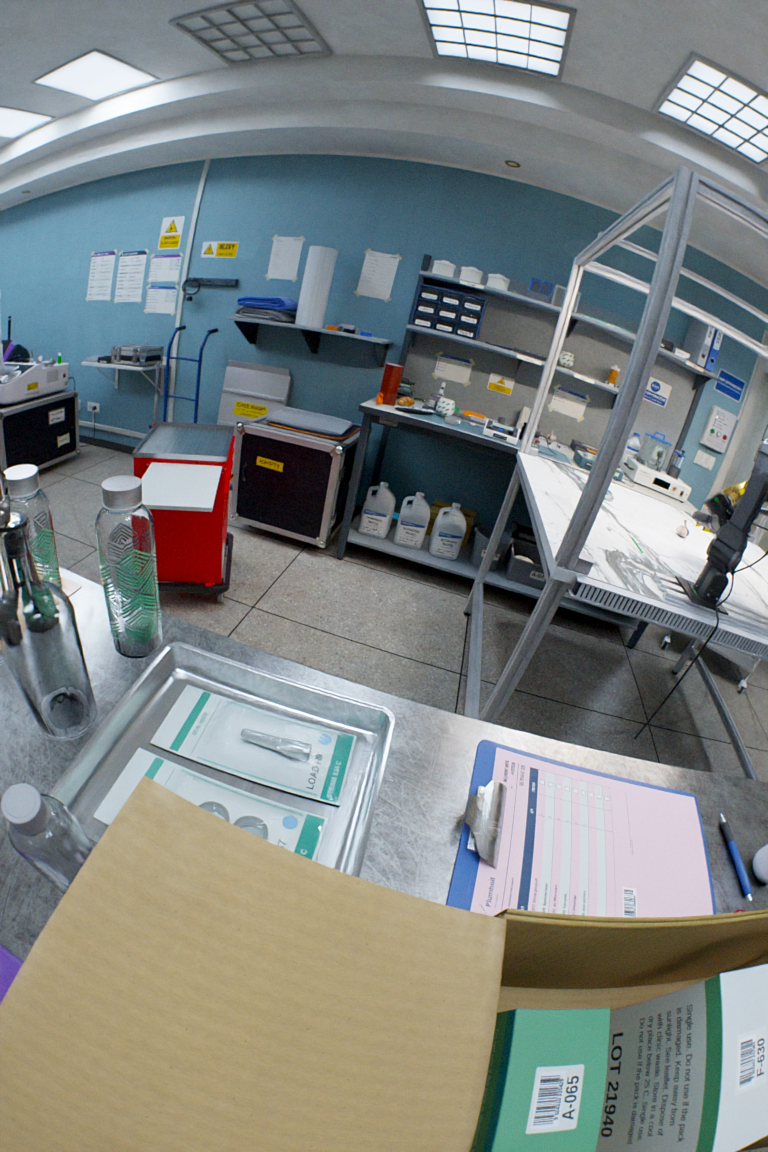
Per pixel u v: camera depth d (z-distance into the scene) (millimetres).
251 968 110
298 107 1500
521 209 1926
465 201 1974
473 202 1967
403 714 508
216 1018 89
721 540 874
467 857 360
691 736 1810
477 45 915
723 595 1052
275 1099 69
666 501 1949
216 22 758
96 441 3319
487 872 347
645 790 452
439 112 1425
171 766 374
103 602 545
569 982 229
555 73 988
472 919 154
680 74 619
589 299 2103
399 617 2203
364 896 150
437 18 764
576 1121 90
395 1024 107
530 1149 77
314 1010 104
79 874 109
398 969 127
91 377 3039
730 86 531
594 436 2462
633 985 235
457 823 394
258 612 2000
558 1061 131
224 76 1244
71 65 766
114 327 2785
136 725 402
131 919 106
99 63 850
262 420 2333
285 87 1313
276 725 450
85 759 324
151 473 1429
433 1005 117
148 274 2531
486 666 2014
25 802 174
